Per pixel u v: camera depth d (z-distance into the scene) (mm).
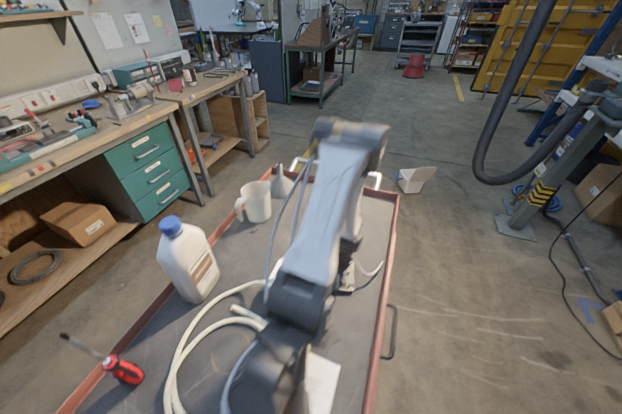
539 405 1104
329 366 484
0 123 1200
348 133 369
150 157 1600
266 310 311
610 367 1208
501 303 1461
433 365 1228
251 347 305
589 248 1751
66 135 1177
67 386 1190
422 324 1378
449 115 3595
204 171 2073
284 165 2653
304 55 5000
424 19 6871
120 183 1471
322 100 3820
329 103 4062
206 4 5102
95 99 1683
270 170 979
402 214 2048
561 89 2495
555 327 1353
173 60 2003
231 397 241
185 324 551
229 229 769
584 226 1910
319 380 467
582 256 1669
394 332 591
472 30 6671
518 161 2628
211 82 1946
